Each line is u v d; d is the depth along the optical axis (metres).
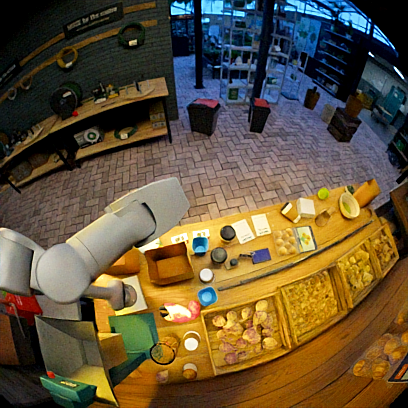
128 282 0.661
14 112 1.285
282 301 0.592
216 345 0.535
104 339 0.311
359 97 3.636
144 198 0.253
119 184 2.002
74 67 1.345
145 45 1.476
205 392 0.345
